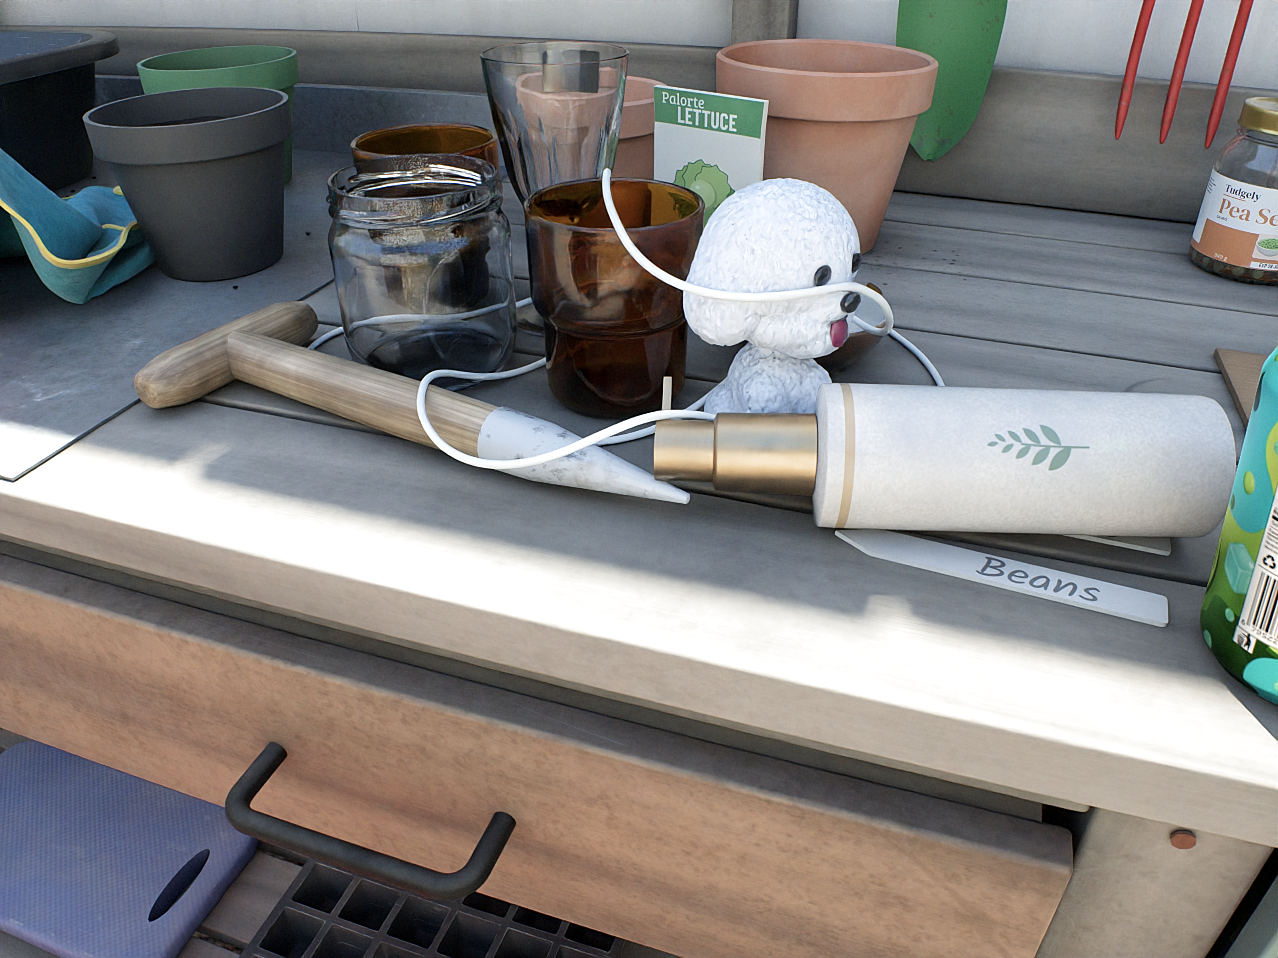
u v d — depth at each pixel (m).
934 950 0.337
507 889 0.407
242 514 0.376
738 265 0.352
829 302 0.361
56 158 0.754
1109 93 0.669
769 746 0.341
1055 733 0.280
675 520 0.373
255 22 0.890
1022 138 0.704
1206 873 0.300
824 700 0.300
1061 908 0.330
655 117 0.556
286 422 0.439
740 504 0.383
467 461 0.368
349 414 0.426
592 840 0.367
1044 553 0.358
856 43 0.640
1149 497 0.329
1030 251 0.641
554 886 0.394
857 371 0.484
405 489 0.392
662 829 0.349
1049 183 0.715
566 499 0.386
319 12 0.864
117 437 0.427
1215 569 0.298
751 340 0.372
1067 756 0.280
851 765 0.334
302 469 0.404
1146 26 0.624
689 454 0.354
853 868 0.326
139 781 1.036
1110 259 0.630
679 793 0.335
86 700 0.444
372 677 0.367
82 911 0.900
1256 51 0.651
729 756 0.335
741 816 0.331
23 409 0.446
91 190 0.683
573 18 0.795
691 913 0.372
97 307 0.553
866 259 0.624
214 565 0.366
